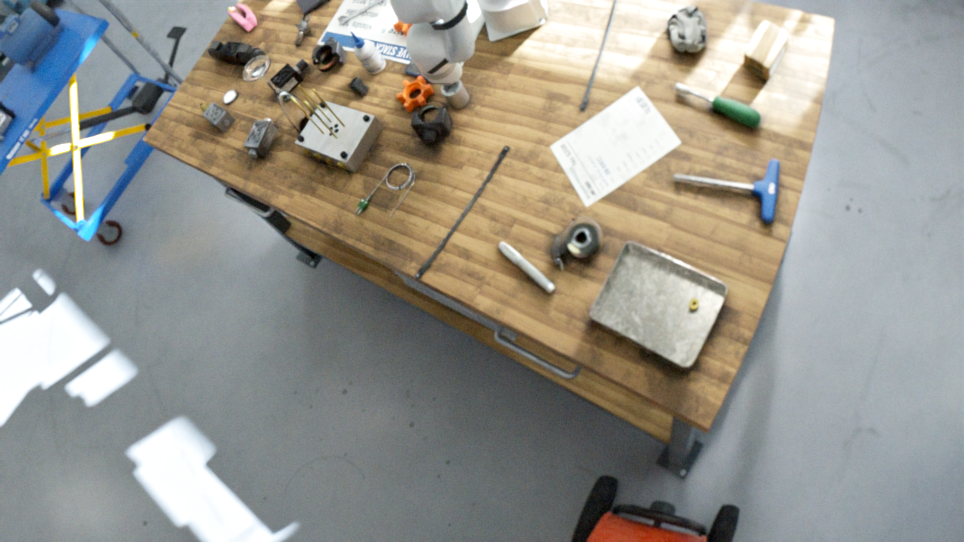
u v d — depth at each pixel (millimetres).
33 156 2918
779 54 692
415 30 1083
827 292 906
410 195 1214
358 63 1505
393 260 1167
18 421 2949
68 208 3501
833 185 990
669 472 1060
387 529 1558
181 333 2580
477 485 1448
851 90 1009
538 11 1149
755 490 842
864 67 982
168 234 2962
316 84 1573
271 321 2304
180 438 2282
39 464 2692
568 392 1401
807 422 809
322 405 1963
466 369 1674
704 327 660
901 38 872
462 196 1124
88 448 2560
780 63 704
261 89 1712
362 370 1932
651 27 952
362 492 1686
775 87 700
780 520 741
